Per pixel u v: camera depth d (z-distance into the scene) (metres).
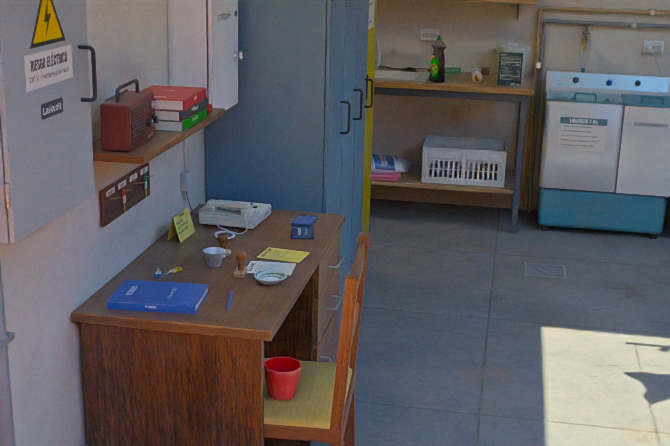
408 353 4.261
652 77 6.005
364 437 3.554
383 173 6.088
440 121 6.423
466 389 3.942
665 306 4.867
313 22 3.458
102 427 2.726
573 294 4.998
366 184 4.995
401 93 5.858
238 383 2.609
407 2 6.246
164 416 2.680
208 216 3.374
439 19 6.240
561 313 4.746
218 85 3.269
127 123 2.536
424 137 6.472
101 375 2.679
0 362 2.185
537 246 5.739
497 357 4.242
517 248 5.694
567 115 5.773
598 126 5.758
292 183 3.640
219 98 3.291
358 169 4.353
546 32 6.144
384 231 5.948
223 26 3.273
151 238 3.191
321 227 3.403
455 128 6.418
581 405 3.832
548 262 5.468
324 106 3.542
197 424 2.668
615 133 5.752
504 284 5.114
